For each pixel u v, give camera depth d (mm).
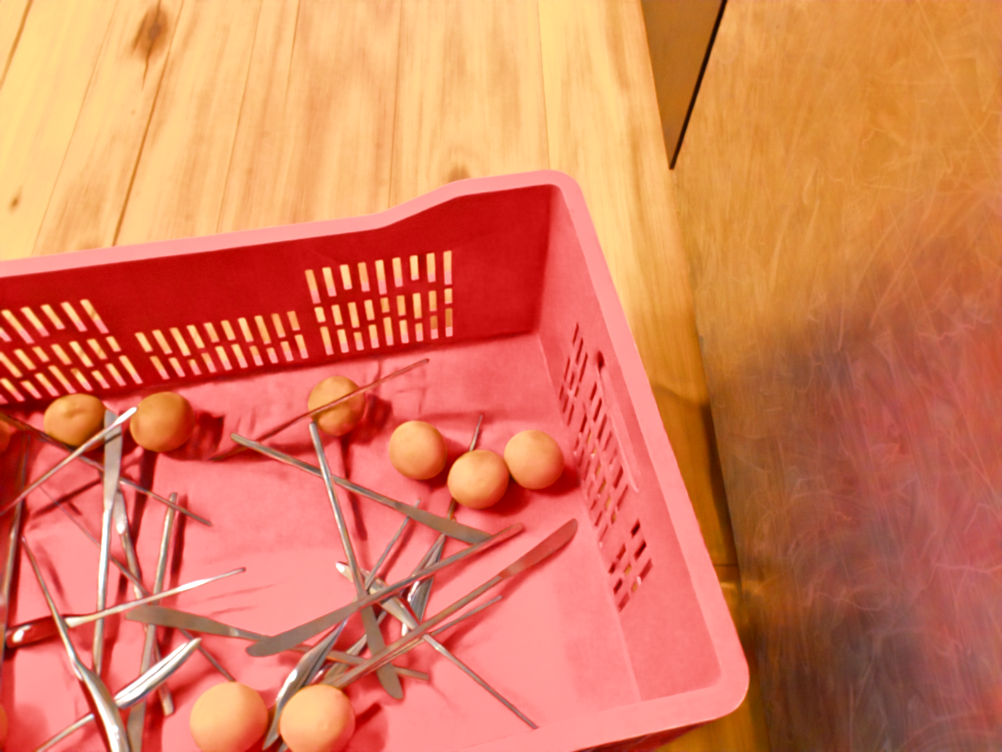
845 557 475
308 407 694
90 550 657
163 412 666
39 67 960
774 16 587
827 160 500
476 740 597
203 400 730
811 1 526
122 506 674
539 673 623
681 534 477
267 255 618
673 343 800
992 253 346
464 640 633
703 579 464
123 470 693
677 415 759
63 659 615
